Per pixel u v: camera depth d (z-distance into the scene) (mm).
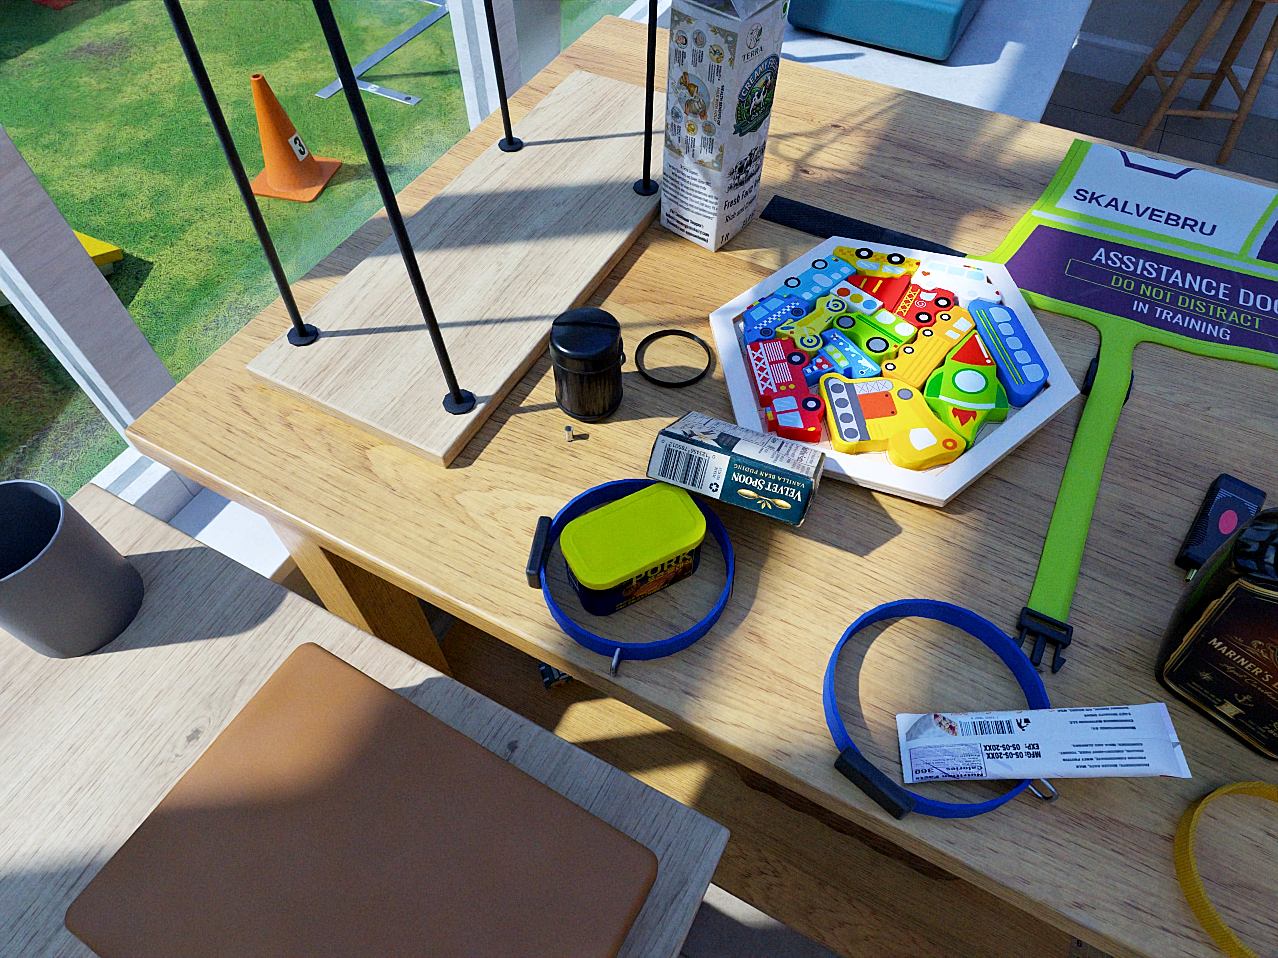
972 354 636
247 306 2044
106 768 509
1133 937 436
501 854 406
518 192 796
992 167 849
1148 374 676
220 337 1980
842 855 1061
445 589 560
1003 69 1160
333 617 570
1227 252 761
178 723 525
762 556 574
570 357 585
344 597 854
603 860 404
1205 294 729
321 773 430
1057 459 624
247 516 955
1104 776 451
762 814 1091
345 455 628
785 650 533
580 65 973
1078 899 446
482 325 686
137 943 384
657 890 468
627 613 549
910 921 1016
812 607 551
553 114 877
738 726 503
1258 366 681
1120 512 595
